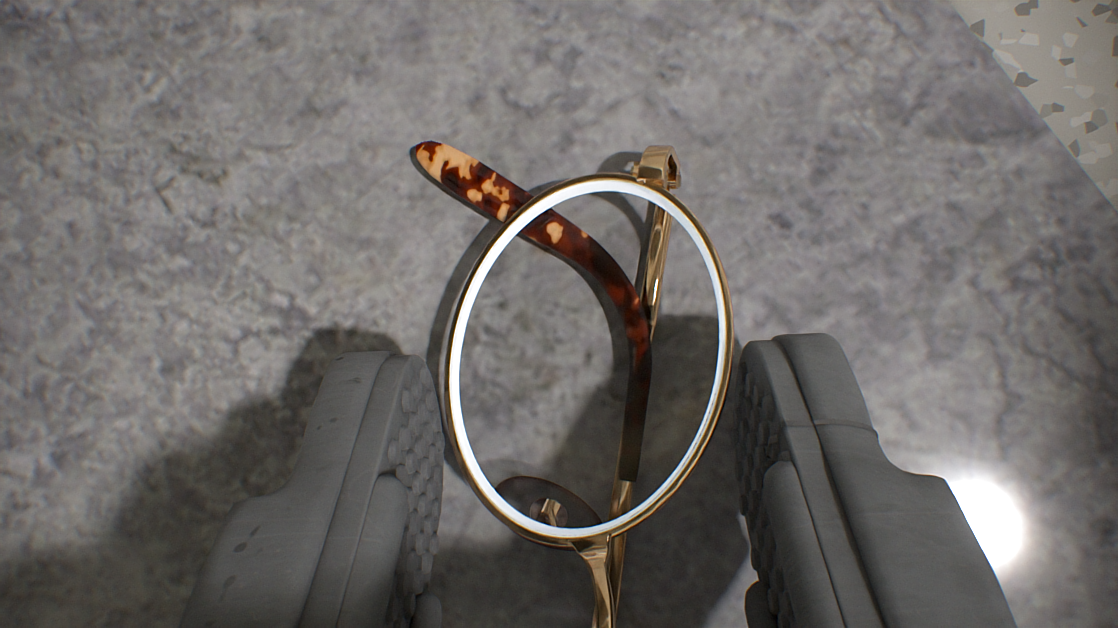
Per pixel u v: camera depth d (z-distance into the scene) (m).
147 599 0.119
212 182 0.124
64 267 0.125
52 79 0.128
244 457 0.120
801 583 0.066
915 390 0.115
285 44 0.126
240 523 0.072
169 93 0.126
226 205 0.124
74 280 0.124
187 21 0.127
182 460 0.121
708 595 0.114
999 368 0.114
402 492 0.077
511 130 0.122
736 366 0.117
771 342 0.092
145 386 0.122
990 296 0.115
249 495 0.120
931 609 0.061
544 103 0.122
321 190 0.123
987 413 0.114
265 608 0.065
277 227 0.123
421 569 0.094
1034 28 0.122
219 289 0.123
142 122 0.126
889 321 0.116
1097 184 0.119
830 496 0.072
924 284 0.116
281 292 0.122
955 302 0.115
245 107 0.125
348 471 0.078
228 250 0.123
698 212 0.119
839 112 0.119
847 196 0.118
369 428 0.082
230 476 0.120
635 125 0.121
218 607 0.065
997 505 0.112
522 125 0.122
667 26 0.122
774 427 0.083
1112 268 0.114
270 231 0.123
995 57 0.122
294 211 0.123
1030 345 0.114
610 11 0.123
